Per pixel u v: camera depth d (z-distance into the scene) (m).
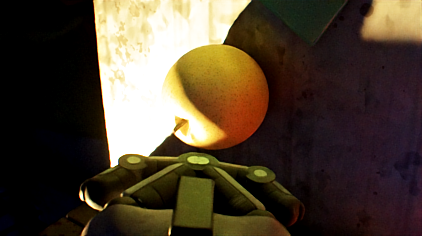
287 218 0.222
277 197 0.226
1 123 1.946
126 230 0.174
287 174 0.417
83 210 0.452
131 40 0.449
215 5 0.393
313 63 0.370
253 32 0.385
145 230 0.174
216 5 0.392
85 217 0.441
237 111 0.343
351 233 0.408
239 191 0.220
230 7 0.387
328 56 0.363
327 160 0.394
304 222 0.427
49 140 1.938
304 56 0.372
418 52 0.331
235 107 0.341
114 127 0.502
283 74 0.386
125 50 0.457
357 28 0.345
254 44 0.388
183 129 0.354
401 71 0.341
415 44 0.330
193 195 0.167
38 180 1.856
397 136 0.359
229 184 0.223
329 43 0.359
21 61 1.247
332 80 0.368
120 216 0.178
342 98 0.369
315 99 0.380
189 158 0.238
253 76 0.356
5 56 1.207
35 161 1.988
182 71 0.341
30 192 1.916
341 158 0.387
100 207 0.206
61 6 1.359
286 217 0.221
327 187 0.403
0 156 1.970
